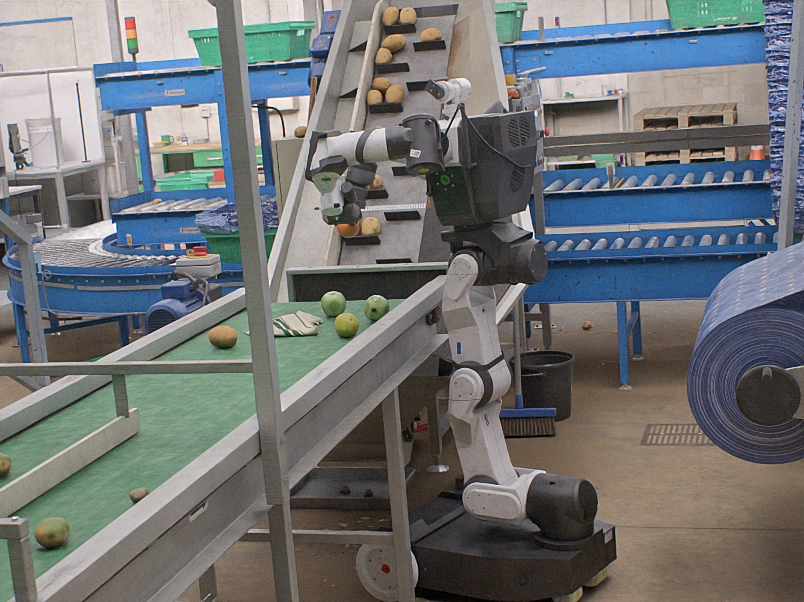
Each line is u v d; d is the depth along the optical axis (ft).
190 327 13.334
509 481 13.517
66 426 10.431
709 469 16.710
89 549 7.240
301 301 15.328
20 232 17.333
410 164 12.278
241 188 8.941
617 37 22.327
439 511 14.100
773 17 19.332
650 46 22.321
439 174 12.786
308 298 15.298
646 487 16.246
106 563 7.194
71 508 8.468
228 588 14.194
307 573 14.417
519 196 12.921
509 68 22.723
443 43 19.321
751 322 11.700
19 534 6.478
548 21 50.618
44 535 7.720
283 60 24.296
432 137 12.341
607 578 13.659
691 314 25.594
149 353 12.471
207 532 8.878
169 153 40.282
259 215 9.024
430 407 17.330
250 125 8.914
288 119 41.251
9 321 30.632
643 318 25.585
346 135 12.426
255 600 13.824
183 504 8.114
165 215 25.199
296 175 17.801
